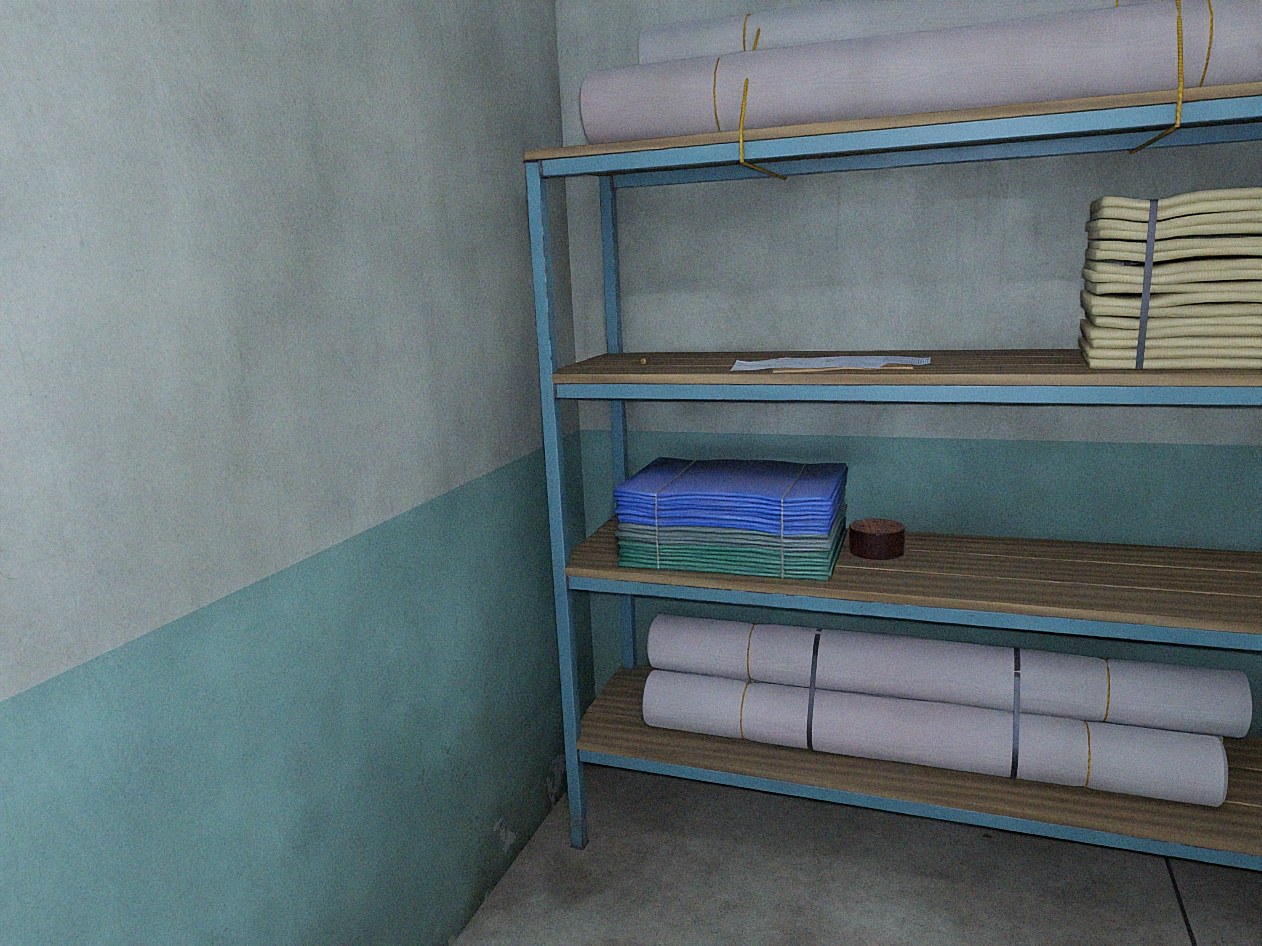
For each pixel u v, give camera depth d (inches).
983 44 66.68
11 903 42.82
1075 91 66.26
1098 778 77.14
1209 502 84.11
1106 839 75.39
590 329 101.27
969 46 67.00
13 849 42.80
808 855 91.90
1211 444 82.92
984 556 84.84
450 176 76.40
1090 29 64.47
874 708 84.07
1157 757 75.50
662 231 95.79
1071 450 87.12
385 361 68.84
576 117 96.04
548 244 80.75
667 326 98.10
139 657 49.02
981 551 86.27
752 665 89.06
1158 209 65.74
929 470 92.18
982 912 82.95
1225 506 83.73
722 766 86.35
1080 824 75.77
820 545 79.36
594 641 110.91
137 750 49.15
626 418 102.35
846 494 95.73
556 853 93.98
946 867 89.20
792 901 85.46
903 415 91.76
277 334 57.89
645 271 97.47
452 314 77.58
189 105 50.66
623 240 97.49
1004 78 66.85
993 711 82.00
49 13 42.80
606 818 99.53
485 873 87.34
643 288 98.00
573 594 104.86
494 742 87.99
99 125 45.48
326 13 61.01
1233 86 60.29
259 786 58.02
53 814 44.66
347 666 66.00
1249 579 76.26
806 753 87.50
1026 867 88.68
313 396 61.35
